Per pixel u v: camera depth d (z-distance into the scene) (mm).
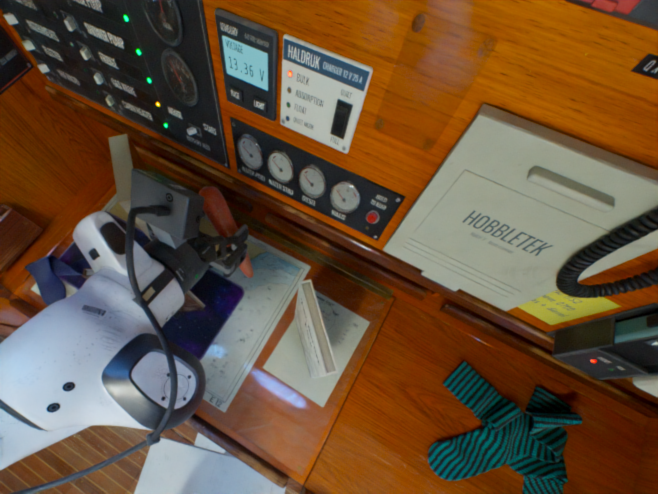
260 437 503
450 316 569
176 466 592
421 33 199
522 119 201
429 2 185
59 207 640
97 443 1266
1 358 178
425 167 276
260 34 247
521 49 181
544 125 205
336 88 254
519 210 239
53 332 193
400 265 405
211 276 591
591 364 322
